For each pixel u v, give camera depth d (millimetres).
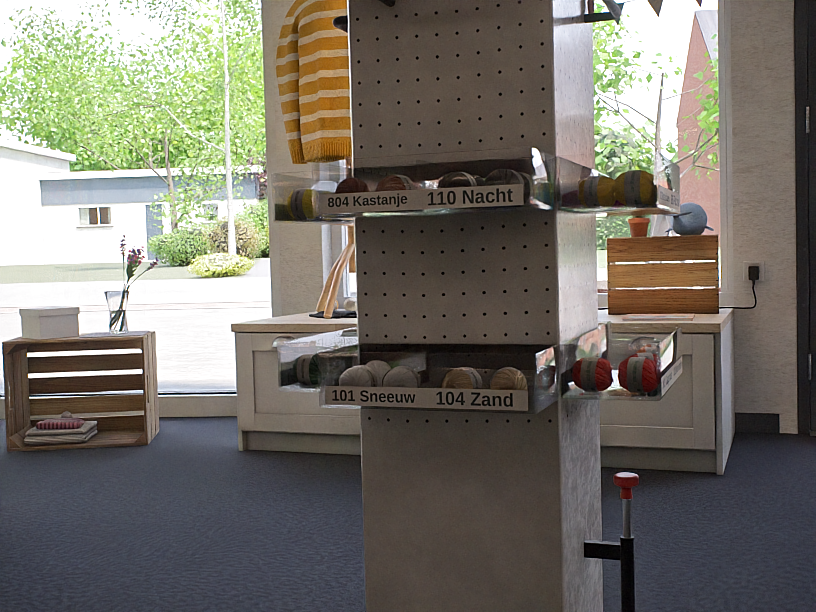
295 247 4183
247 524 2519
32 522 2596
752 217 3538
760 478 2863
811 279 3480
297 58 3641
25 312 3694
